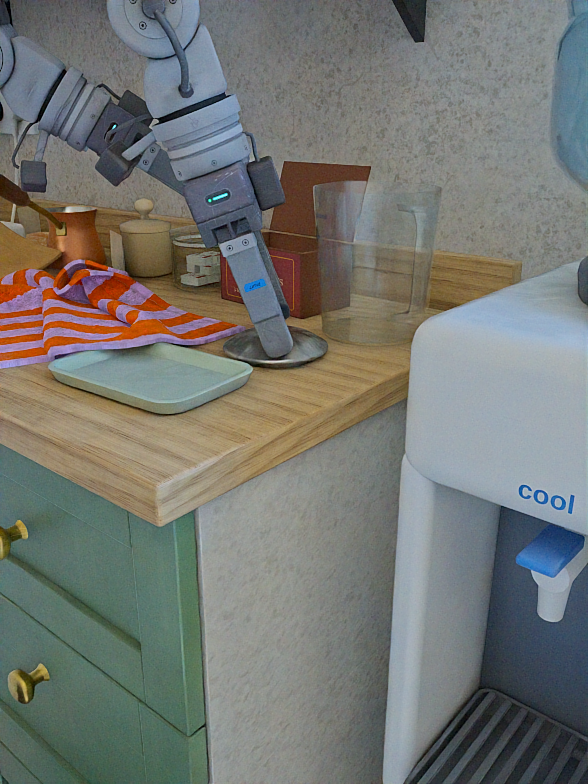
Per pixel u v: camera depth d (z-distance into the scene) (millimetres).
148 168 690
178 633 493
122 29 502
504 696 610
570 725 582
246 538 518
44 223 1275
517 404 399
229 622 526
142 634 526
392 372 608
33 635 659
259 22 891
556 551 431
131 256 951
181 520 465
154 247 947
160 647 514
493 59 720
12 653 724
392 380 604
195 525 480
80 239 1000
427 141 790
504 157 740
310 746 666
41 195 1304
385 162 831
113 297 778
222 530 496
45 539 604
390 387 604
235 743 569
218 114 535
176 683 514
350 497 617
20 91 678
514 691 609
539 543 439
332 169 816
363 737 751
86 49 1115
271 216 965
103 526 520
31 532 617
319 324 747
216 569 500
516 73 710
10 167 1345
